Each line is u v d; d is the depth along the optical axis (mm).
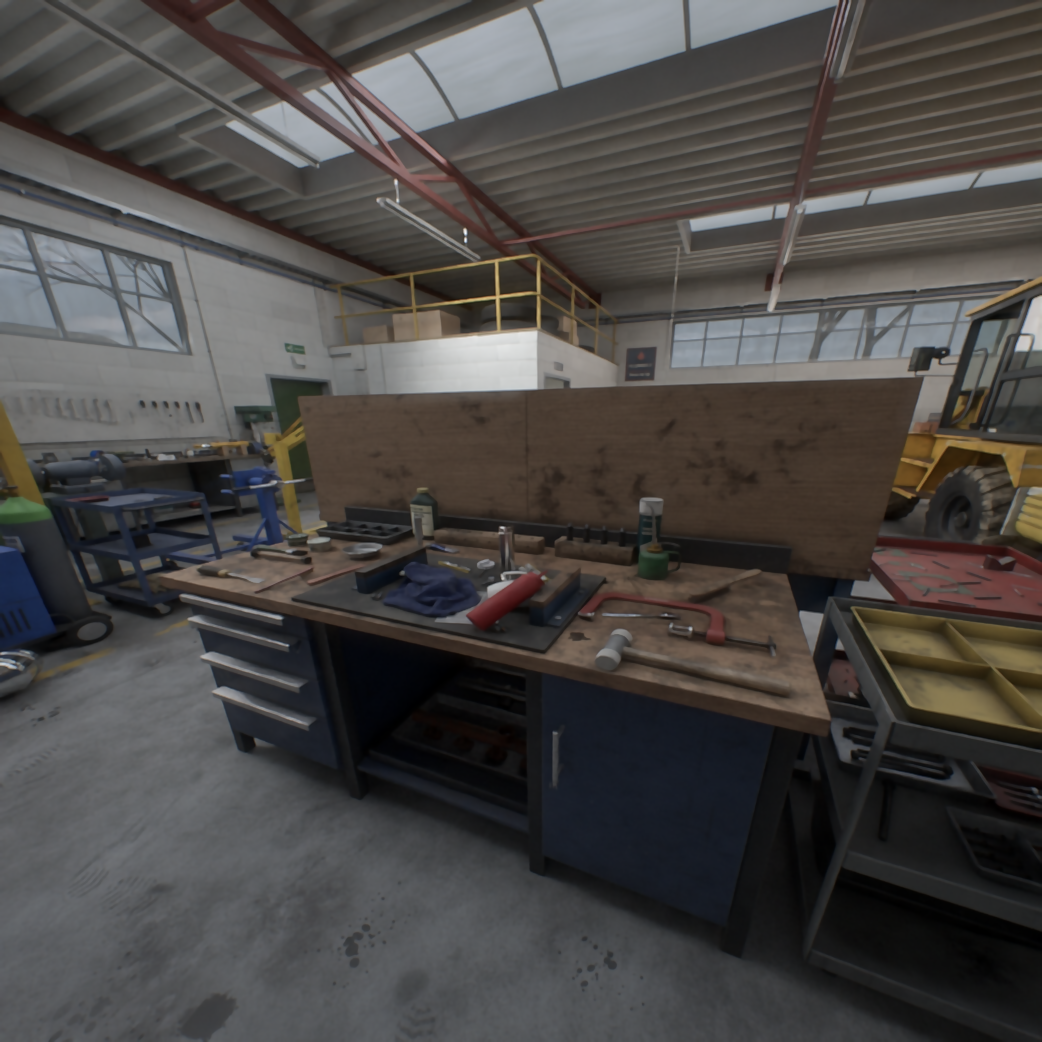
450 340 5985
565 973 902
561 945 950
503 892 1057
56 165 3941
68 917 1008
